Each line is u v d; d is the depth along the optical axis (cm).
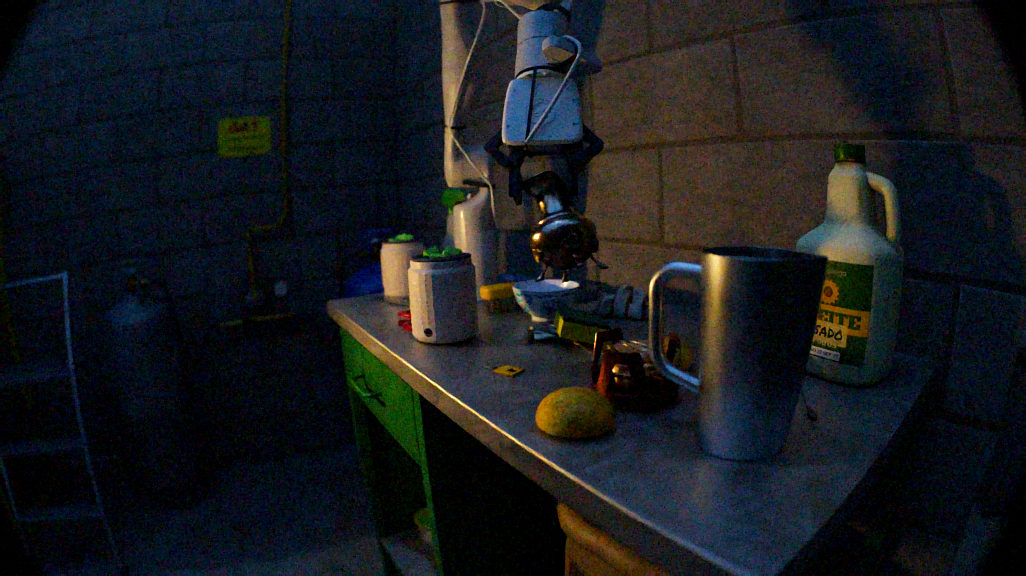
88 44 132.6
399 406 84.1
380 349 79.6
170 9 151.2
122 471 164.0
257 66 179.3
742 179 78.9
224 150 178.4
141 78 151.6
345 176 209.1
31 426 132.2
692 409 48.9
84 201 146.4
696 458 38.9
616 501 34.1
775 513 29.3
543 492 92.5
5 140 116.7
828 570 65.8
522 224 139.9
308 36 188.6
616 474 37.9
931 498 49.8
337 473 195.7
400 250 112.0
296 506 168.1
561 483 39.6
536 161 130.6
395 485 130.4
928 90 46.0
